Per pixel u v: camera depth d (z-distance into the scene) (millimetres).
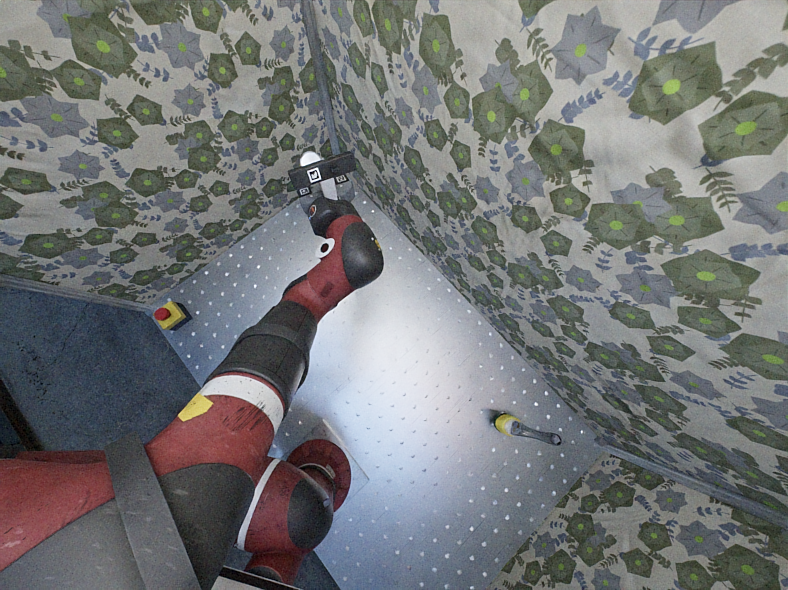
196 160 638
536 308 632
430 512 783
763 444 411
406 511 782
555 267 497
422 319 906
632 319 442
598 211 367
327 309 502
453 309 915
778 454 403
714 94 228
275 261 944
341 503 763
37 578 124
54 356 1596
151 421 1525
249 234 965
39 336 1620
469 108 417
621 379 564
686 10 212
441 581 747
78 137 472
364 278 460
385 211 965
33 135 435
